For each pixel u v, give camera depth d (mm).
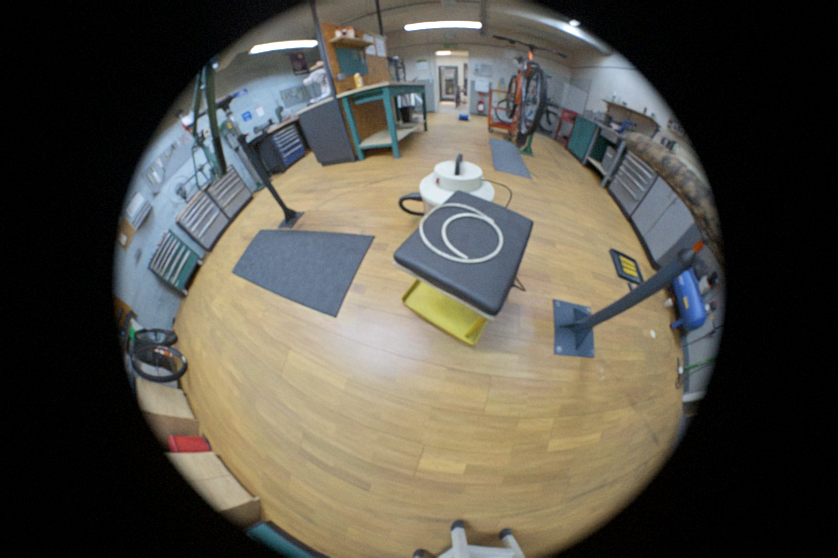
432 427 549
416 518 299
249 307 880
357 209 1228
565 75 1269
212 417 438
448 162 647
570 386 541
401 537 217
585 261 859
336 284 902
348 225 1143
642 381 396
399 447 510
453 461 462
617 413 377
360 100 1117
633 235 967
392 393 630
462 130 2328
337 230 1130
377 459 479
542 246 936
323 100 1024
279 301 884
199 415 399
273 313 846
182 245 878
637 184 745
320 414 578
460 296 367
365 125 1632
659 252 611
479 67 2087
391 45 1760
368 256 983
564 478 291
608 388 472
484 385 616
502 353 673
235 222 1625
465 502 337
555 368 600
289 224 1254
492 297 341
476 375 641
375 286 883
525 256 907
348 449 499
